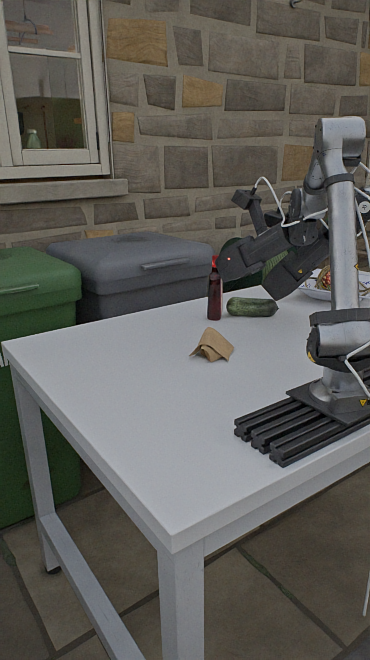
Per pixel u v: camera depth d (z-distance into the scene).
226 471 0.688
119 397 0.904
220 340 1.083
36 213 1.944
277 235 1.104
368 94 2.914
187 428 0.797
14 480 1.536
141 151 2.131
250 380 0.961
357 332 0.752
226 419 0.822
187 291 1.681
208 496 0.639
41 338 1.205
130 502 0.668
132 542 1.539
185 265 1.608
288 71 2.495
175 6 2.039
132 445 0.754
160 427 0.802
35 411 1.235
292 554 1.480
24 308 1.330
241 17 2.241
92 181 1.999
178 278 1.614
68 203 2.013
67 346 1.151
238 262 1.178
